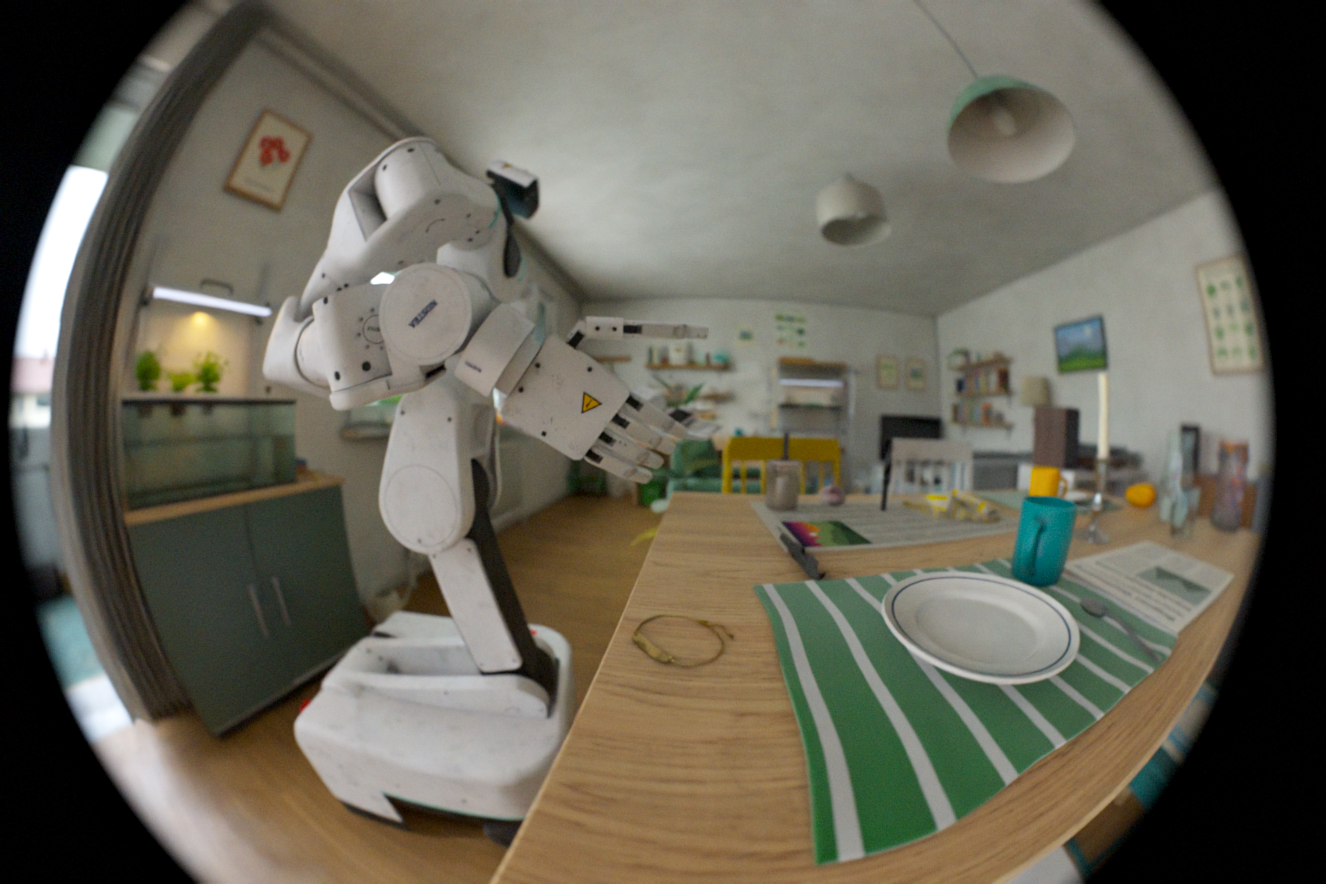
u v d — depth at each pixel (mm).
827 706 163
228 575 485
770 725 158
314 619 766
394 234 303
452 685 502
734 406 4180
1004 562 295
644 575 389
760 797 107
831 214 1541
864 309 3842
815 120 1182
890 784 91
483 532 572
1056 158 252
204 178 333
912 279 2783
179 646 250
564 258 3105
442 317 225
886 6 399
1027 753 59
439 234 360
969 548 372
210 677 310
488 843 386
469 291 227
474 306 235
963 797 60
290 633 655
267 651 546
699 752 143
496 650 540
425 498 463
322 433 1154
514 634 556
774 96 1082
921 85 713
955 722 112
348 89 715
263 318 759
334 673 474
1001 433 2515
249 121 387
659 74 1028
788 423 4084
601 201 2151
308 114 633
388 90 832
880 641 220
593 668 1154
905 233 2019
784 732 150
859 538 479
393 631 666
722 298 4137
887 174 1436
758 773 123
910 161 1251
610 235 2672
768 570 394
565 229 2541
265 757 312
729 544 492
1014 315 2163
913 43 514
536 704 514
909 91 780
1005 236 1515
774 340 4062
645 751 145
